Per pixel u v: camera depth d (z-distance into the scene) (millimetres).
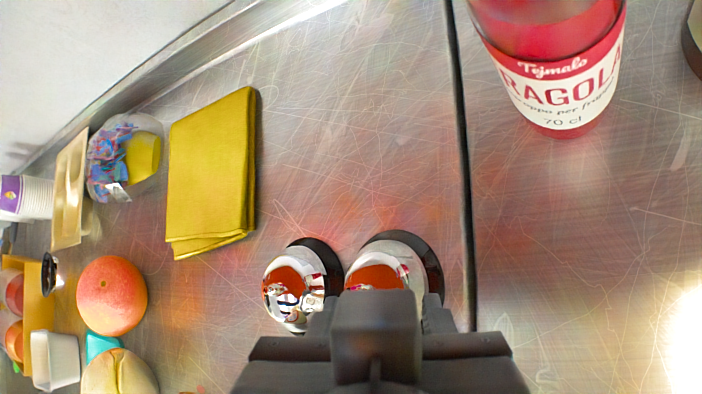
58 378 588
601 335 222
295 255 327
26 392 3107
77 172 691
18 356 692
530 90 182
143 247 528
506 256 265
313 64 386
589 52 140
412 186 312
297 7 387
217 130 441
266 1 374
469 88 294
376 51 346
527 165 264
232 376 398
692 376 186
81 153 698
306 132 379
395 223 316
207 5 406
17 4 341
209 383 418
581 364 227
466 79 296
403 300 149
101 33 427
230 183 415
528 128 266
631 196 223
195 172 455
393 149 325
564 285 240
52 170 855
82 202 622
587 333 228
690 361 188
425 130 311
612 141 233
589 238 235
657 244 210
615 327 218
